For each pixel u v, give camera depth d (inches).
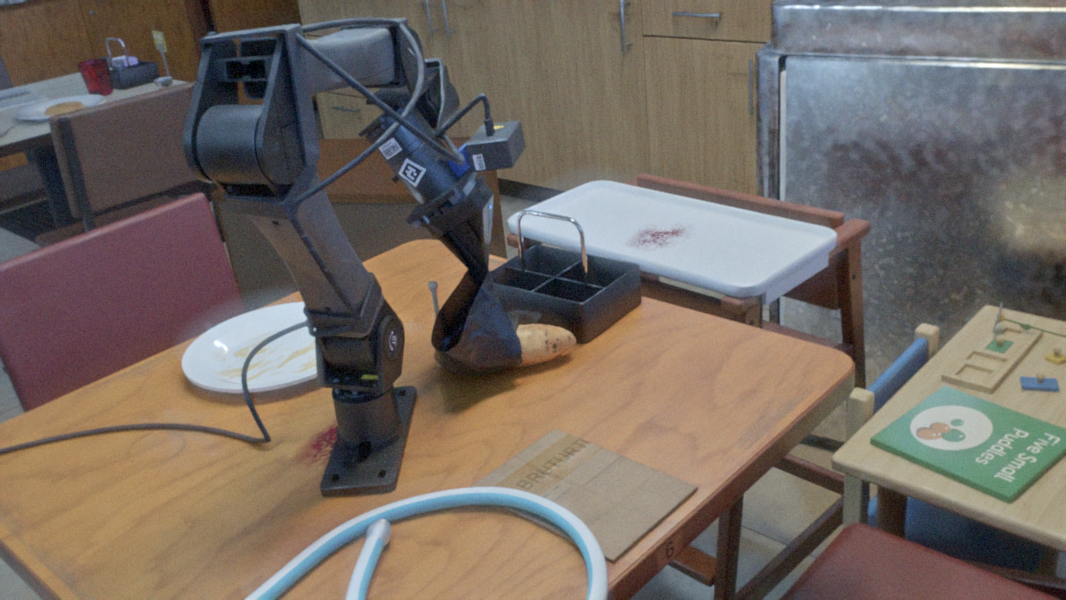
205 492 39.41
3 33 173.91
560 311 47.62
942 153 71.48
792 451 88.29
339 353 39.24
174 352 51.21
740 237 59.74
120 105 93.04
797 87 75.56
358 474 38.73
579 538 33.47
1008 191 69.99
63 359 57.73
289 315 52.45
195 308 63.56
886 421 56.46
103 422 45.32
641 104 129.87
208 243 64.02
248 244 95.96
